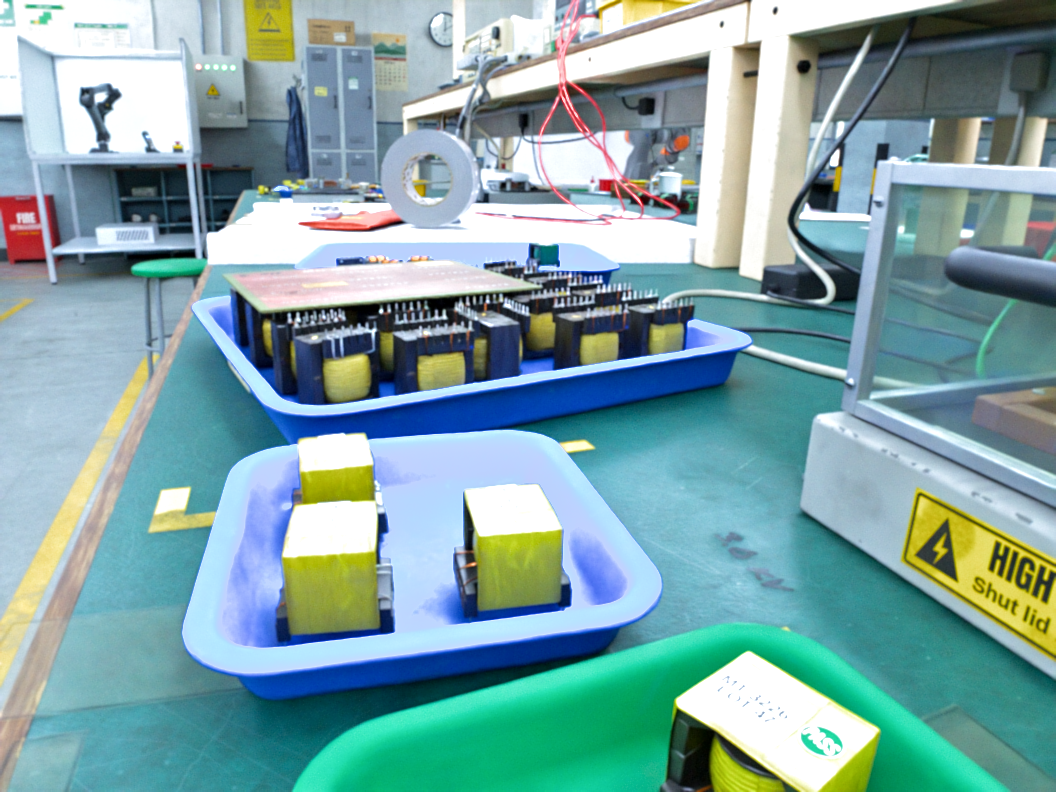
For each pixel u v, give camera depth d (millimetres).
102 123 4830
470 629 191
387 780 153
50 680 199
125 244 5411
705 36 959
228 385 462
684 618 236
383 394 442
